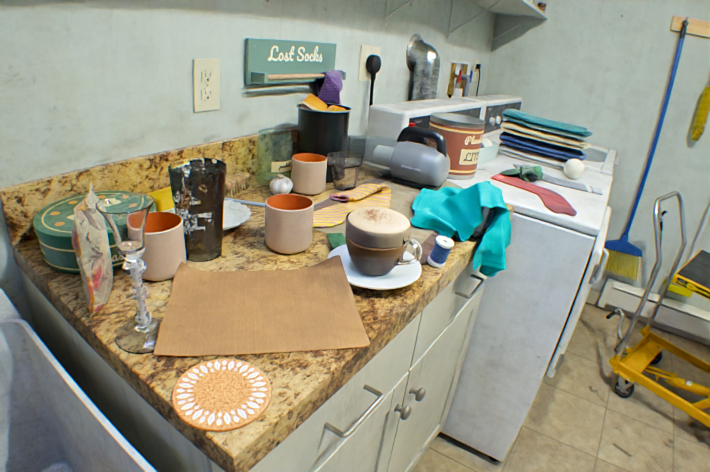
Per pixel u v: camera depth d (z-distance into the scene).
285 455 0.483
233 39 0.904
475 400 1.317
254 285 0.602
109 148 0.748
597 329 2.153
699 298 2.029
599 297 2.356
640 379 1.599
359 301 0.594
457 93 1.954
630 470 1.323
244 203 0.884
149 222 0.614
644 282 2.190
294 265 0.670
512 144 1.528
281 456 0.476
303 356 0.480
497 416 1.286
